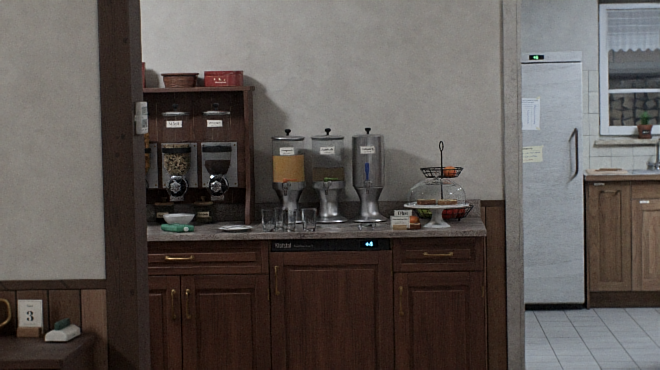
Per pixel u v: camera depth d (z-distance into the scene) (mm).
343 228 6919
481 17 7319
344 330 6807
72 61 4572
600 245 10309
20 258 4618
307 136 7403
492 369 7416
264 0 7373
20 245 4616
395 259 6772
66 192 4598
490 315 7400
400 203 7375
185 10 7398
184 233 6840
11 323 4626
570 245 10260
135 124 4610
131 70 4566
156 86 7430
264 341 6829
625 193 10270
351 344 6809
